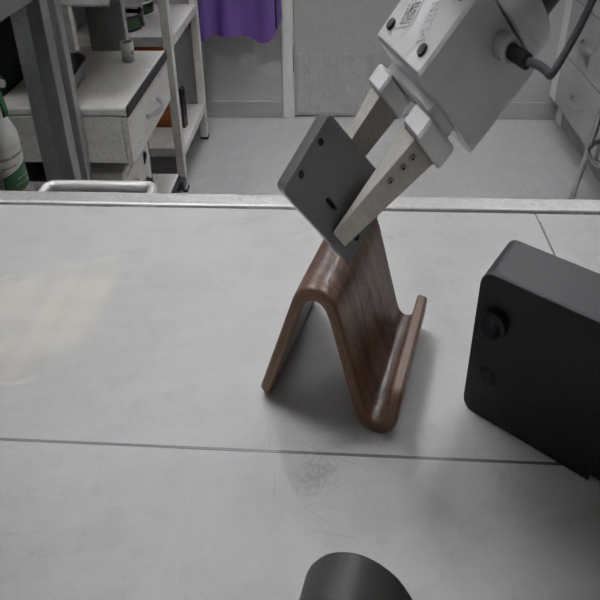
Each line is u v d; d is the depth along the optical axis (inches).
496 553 13.52
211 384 17.62
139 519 14.36
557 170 101.01
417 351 18.47
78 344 19.05
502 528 13.98
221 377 17.83
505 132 112.69
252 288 21.03
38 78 63.87
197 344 18.93
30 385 17.75
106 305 20.50
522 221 23.91
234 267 22.00
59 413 16.91
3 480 15.28
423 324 19.41
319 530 14.04
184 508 14.56
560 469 15.16
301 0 110.10
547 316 13.99
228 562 13.50
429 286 20.89
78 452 15.88
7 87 70.30
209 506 14.58
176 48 115.40
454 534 13.89
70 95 64.49
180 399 17.21
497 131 113.10
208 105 119.91
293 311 15.36
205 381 17.72
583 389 14.04
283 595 12.92
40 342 19.10
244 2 107.63
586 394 14.04
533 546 13.63
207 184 100.04
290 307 15.36
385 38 13.08
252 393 17.32
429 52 11.41
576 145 106.95
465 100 11.85
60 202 25.74
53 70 50.65
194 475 15.26
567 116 105.14
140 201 25.60
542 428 15.22
